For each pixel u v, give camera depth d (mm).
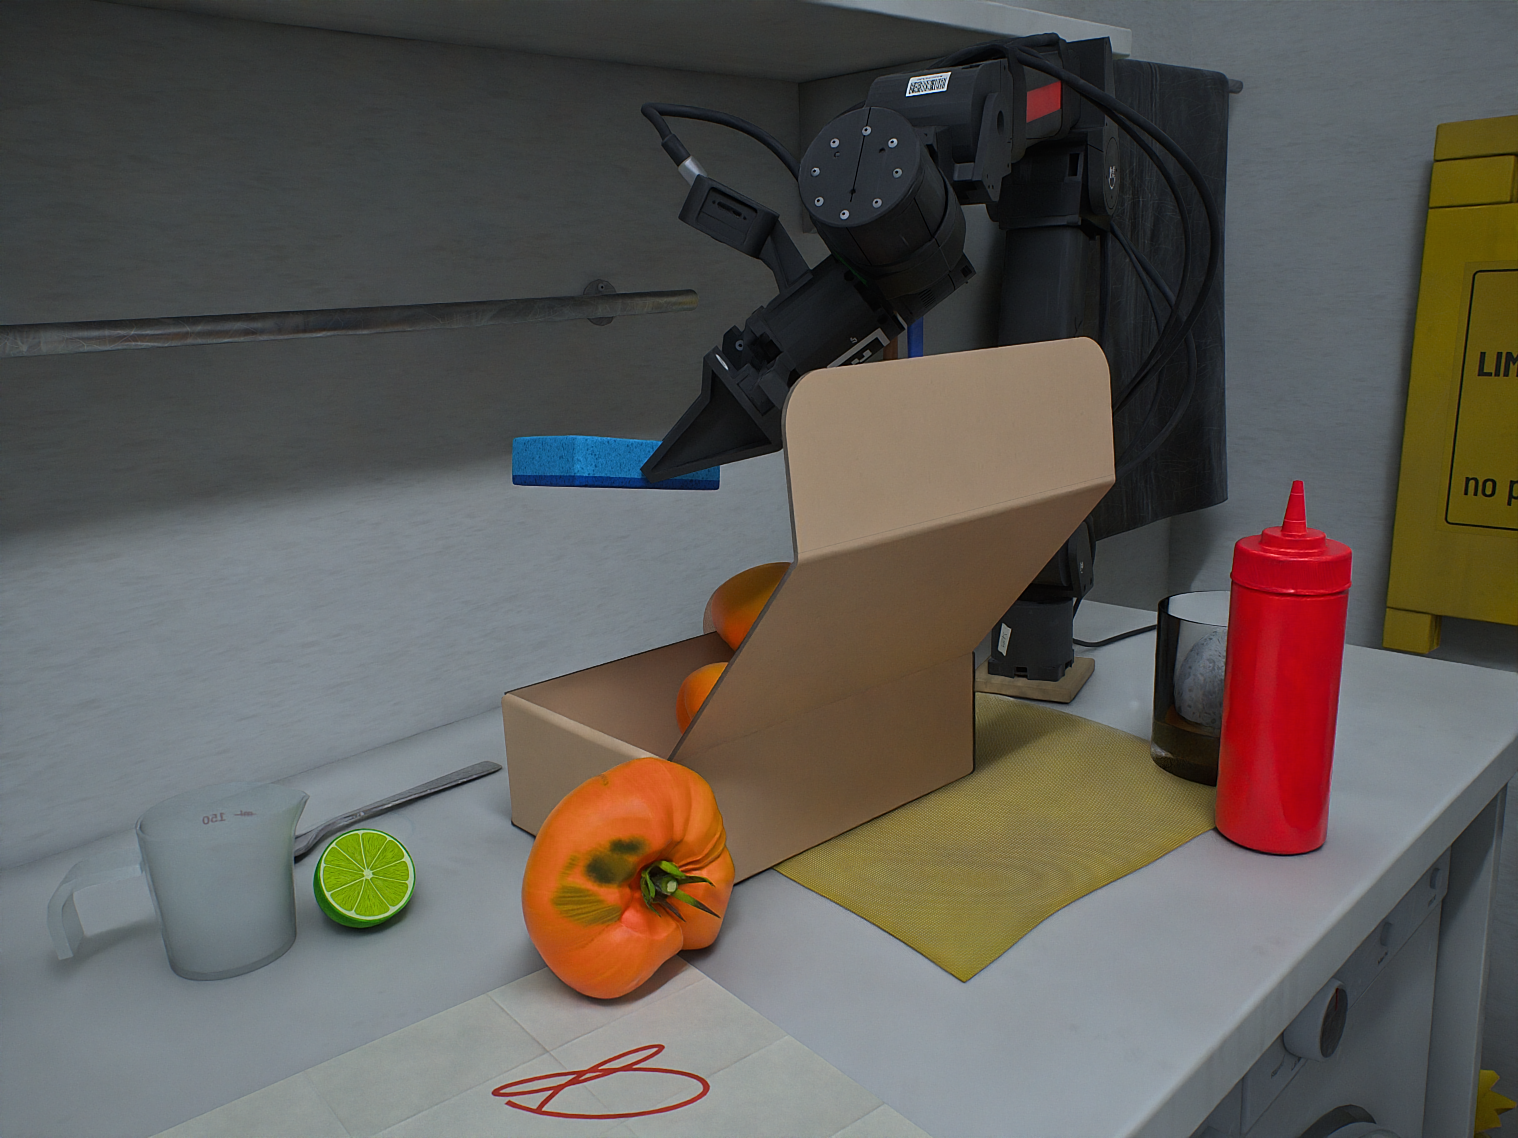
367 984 588
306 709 851
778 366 628
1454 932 993
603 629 1031
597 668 776
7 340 619
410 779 826
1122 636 1054
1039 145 877
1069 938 600
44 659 730
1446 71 1421
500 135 898
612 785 555
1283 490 1641
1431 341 1418
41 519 718
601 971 545
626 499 1030
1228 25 1573
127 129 723
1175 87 1416
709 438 656
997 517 610
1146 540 1715
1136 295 1419
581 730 668
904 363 553
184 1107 508
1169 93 1408
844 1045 526
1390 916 876
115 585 752
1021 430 613
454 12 755
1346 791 749
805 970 582
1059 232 872
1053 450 632
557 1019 553
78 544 734
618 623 1042
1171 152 753
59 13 692
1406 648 1488
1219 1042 523
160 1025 565
